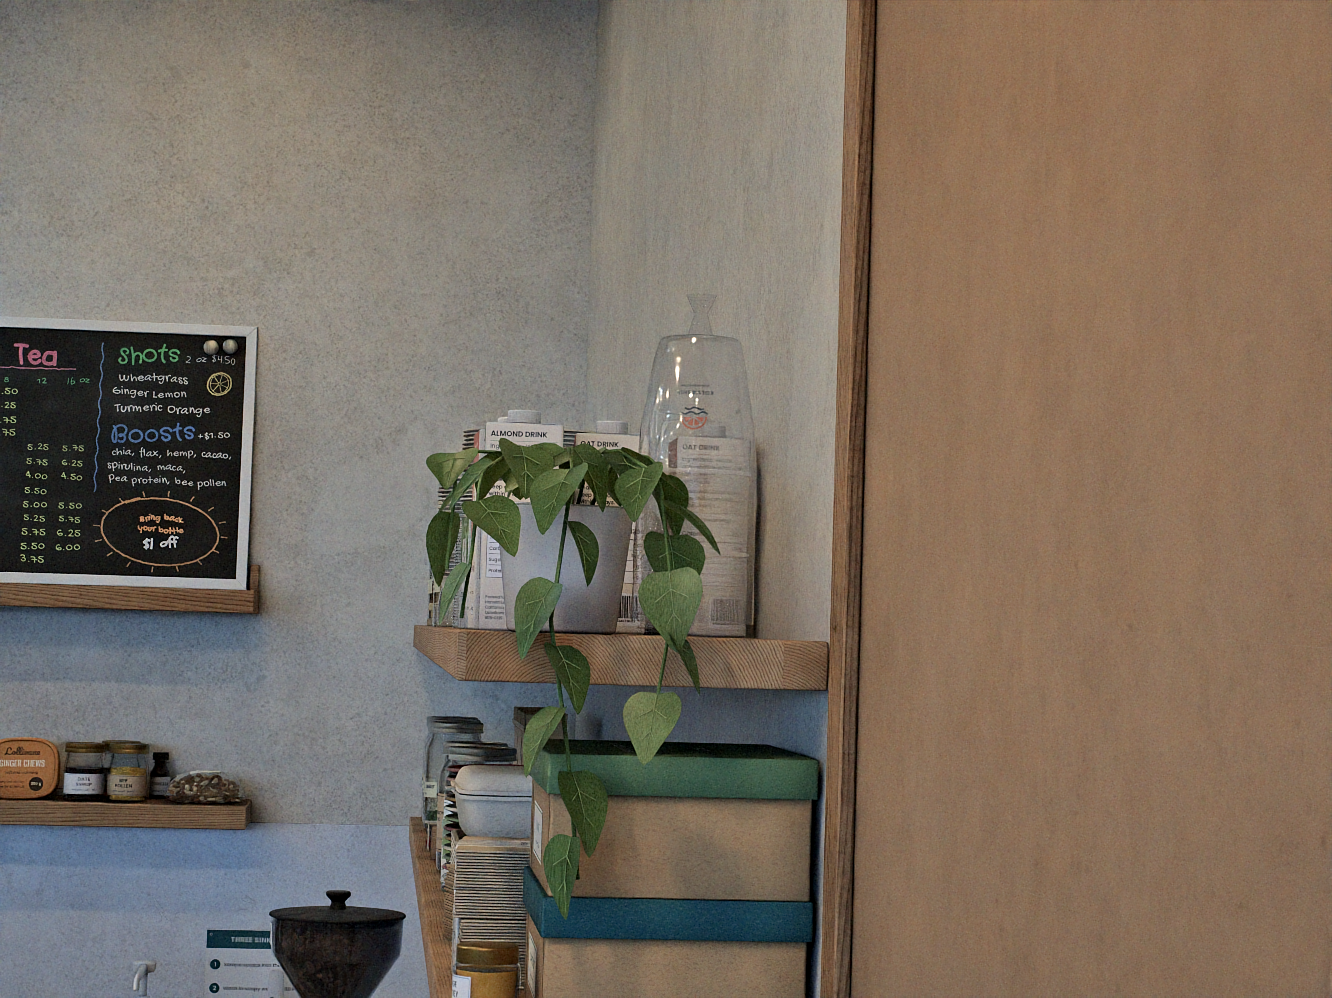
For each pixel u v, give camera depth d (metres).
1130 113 1.353
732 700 2.787
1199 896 1.195
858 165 2.076
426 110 4.992
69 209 4.916
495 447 2.493
